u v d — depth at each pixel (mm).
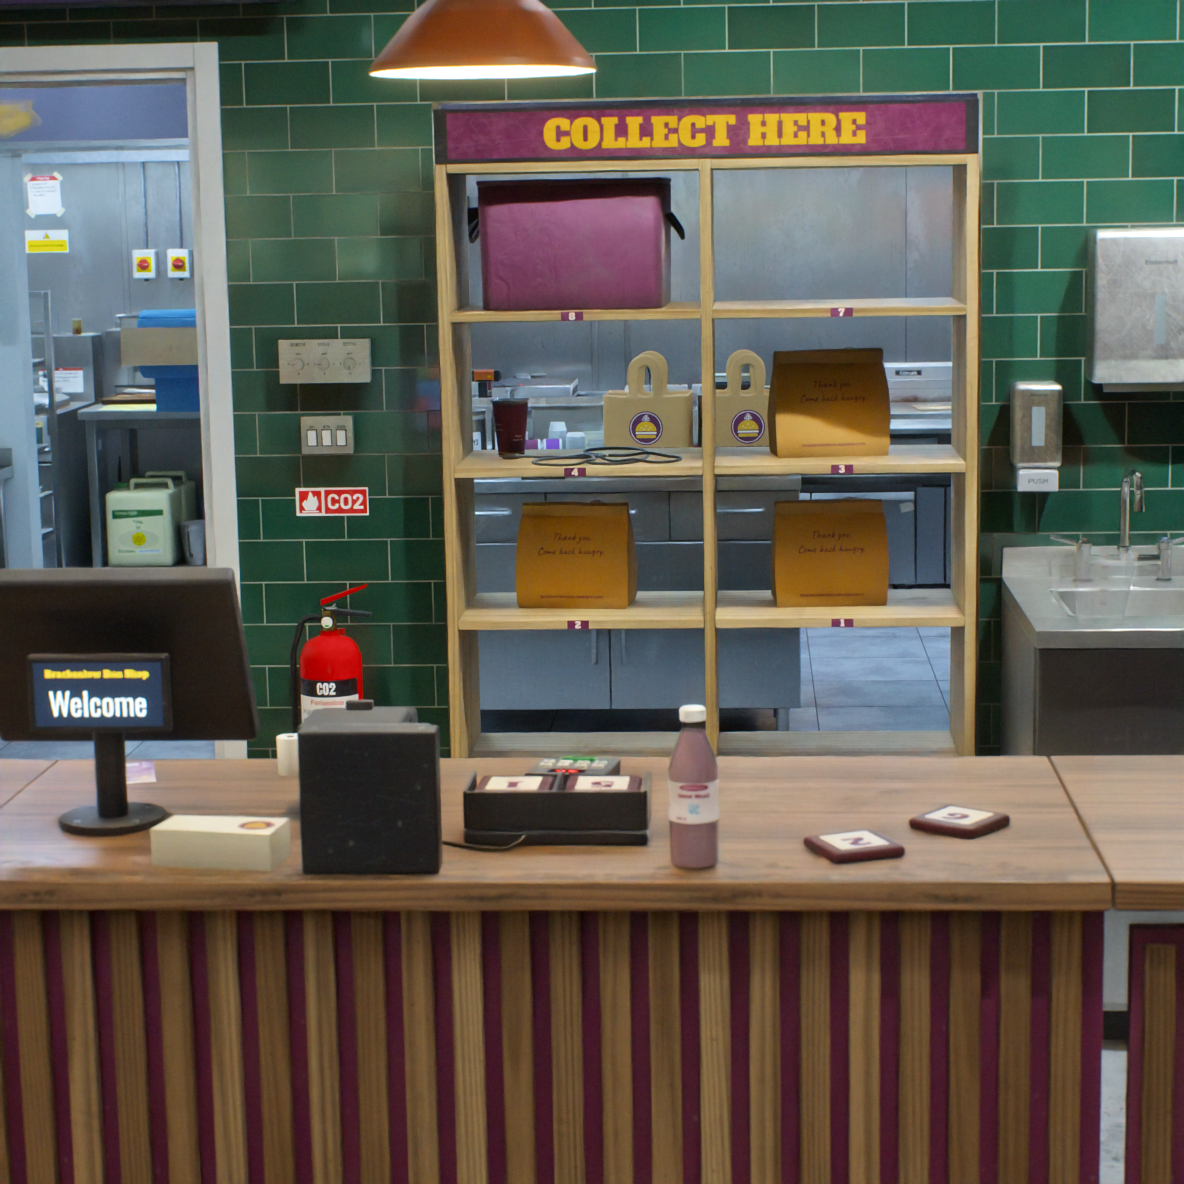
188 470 11321
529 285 5530
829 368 5655
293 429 5701
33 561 8525
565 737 5981
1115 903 3100
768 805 3508
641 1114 3252
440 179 5448
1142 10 5428
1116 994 5087
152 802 3592
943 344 11007
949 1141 3211
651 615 5629
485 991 3238
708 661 5584
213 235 5627
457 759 3831
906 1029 3189
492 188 5500
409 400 5673
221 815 3509
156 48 5567
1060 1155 3203
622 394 7895
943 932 3186
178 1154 3282
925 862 3196
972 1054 3189
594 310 5495
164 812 3483
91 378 11080
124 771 3461
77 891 3184
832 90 5499
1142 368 5435
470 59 3083
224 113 5595
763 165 5399
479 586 7826
